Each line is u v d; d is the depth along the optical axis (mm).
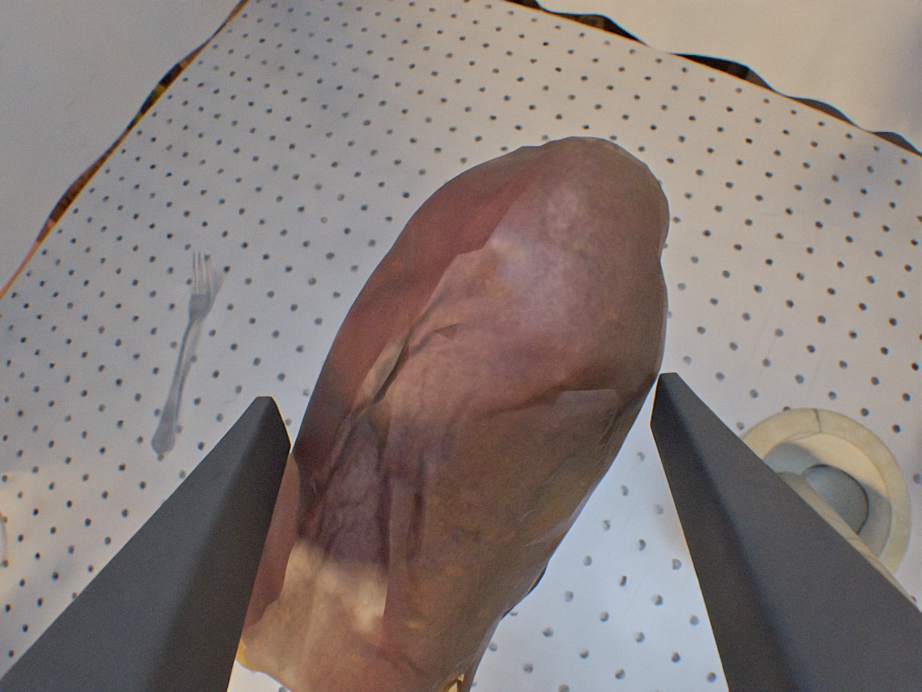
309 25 549
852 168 416
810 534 73
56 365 449
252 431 105
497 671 331
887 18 344
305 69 526
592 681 322
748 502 80
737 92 460
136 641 67
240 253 460
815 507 261
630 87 468
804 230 403
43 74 433
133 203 498
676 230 416
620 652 326
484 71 494
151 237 480
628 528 350
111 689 61
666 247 416
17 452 426
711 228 413
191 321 438
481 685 329
